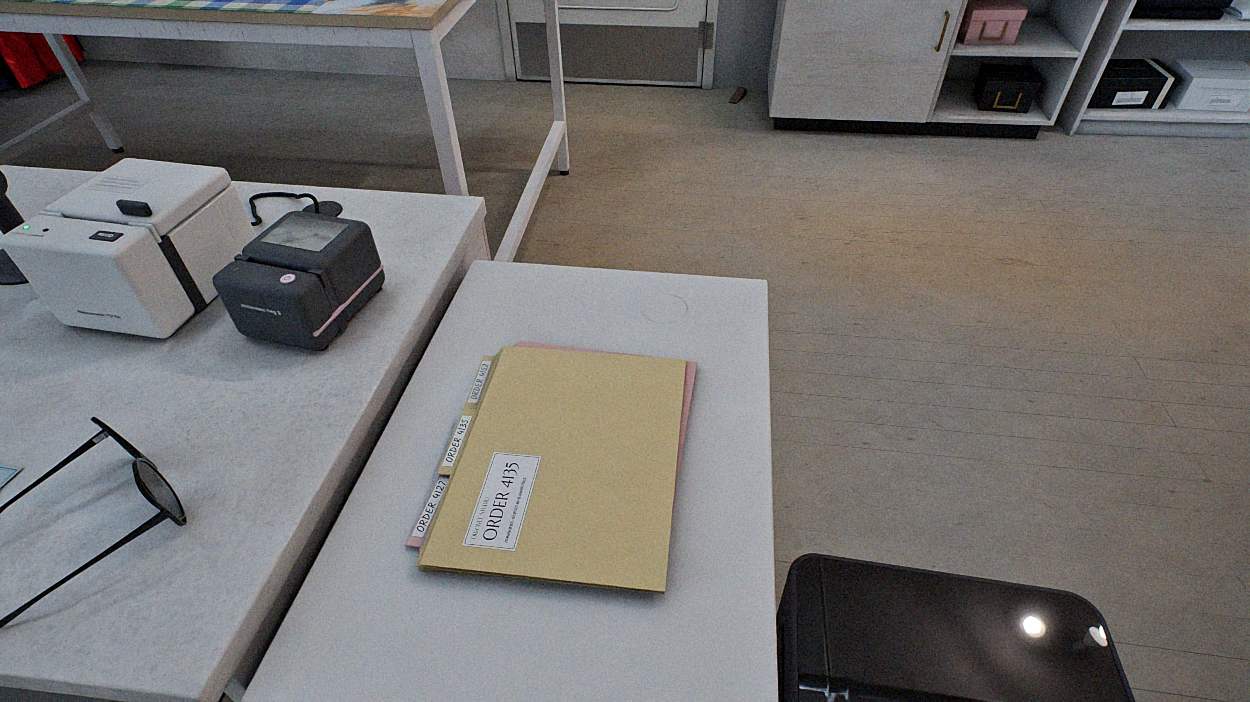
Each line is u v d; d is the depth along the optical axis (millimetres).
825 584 943
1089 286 2096
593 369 796
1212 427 1682
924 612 912
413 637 583
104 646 553
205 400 750
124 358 802
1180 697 1231
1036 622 901
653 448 708
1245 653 1287
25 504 655
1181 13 2541
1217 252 2212
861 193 2527
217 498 655
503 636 582
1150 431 1675
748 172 2659
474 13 3185
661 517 646
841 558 972
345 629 589
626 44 3179
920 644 881
